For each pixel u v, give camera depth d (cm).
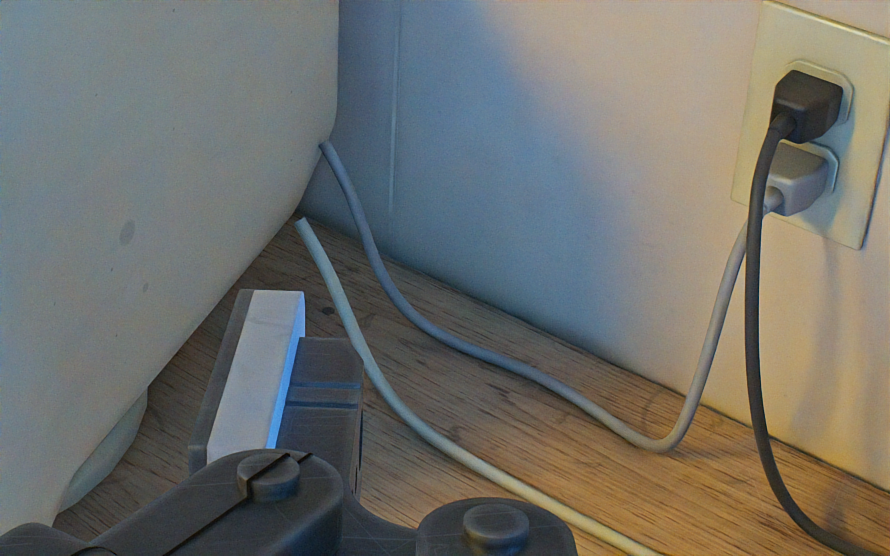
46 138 59.6
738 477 78.4
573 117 83.5
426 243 94.1
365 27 90.7
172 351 73.3
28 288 59.7
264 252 94.3
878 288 75.5
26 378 60.6
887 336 76.1
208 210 72.9
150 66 65.2
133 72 64.2
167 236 70.0
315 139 82.3
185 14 66.8
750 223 68.0
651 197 82.2
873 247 74.8
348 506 13.2
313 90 80.5
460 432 81.0
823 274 77.2
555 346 87.2
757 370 69.7
